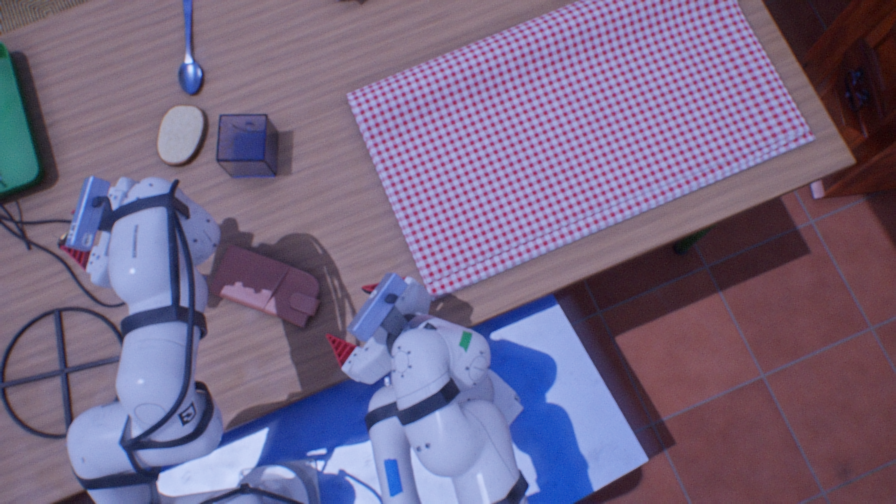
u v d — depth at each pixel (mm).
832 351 1886
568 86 1267
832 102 1835
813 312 1910
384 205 1243
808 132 1240
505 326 1303
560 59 1264
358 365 983
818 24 2087
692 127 1243
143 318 826
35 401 1193
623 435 1254
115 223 894
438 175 1241
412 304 1005
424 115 1252
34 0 1695
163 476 1269
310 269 1224
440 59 1260
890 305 1906
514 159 1243
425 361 862
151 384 785
